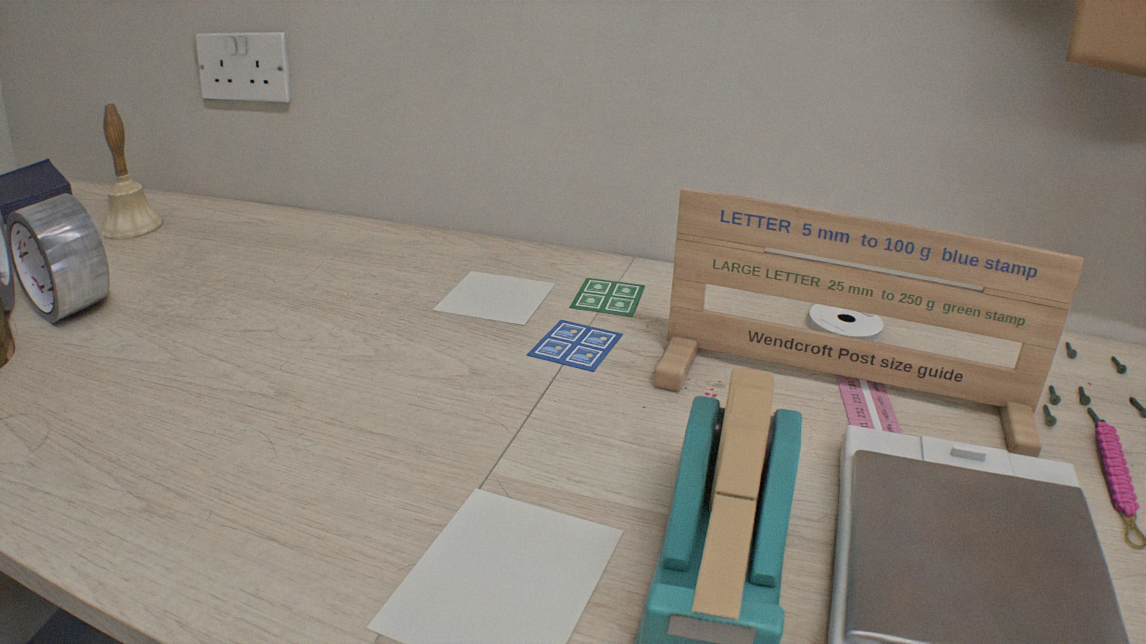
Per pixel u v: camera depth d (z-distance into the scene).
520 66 0.793
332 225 0.905
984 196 0.692
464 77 0.818
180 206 0.967
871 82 0.685
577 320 0.705
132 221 0.869
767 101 0.727
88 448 0.505
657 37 0.735
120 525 0.439
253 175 0.969
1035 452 0.510
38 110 1.063
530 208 0.860
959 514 0.422
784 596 0.413
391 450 0.526
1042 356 0.535
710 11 0.707
